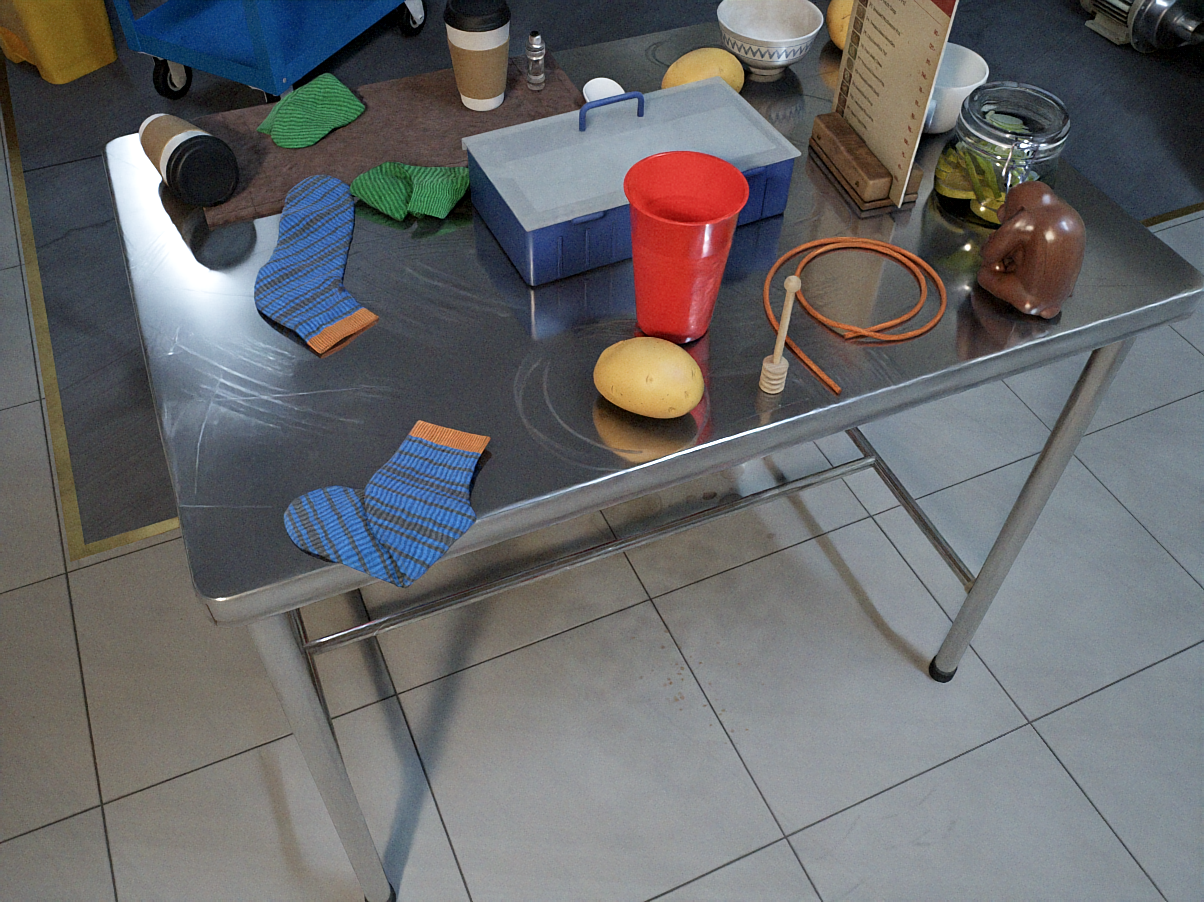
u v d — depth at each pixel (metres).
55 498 1.707
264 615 0.736
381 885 1.238
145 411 1.833
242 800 1.386
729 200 0.829
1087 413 1.094
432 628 1.563
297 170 1.023
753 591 1.619
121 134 2.385
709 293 0.841
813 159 1.062
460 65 1.055
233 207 0.983
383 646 1.542
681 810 1.391
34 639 1.535
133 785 1.396
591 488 0.784
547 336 0.883
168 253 0.943
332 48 2.364
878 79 0.980
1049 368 1.956
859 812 1.395
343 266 0.932
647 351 0.792
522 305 0.908
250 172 1.019
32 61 2.515
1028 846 1.370
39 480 1.728
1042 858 1.360
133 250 0.945
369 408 0.825
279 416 0.817
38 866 1.324
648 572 1.637
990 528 1.709
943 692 1.514
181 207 0.987
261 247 0.951
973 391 1.912
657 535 1.428
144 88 2.513
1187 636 1.584
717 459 0.824
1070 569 1.659
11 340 1.941
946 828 1.383
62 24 2.435
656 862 1.346
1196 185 2.352
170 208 0.986
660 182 0.840
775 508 1.725
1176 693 1.520
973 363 0.876
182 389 0.834
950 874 1.344
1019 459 1.809
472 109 1.098
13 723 1.448
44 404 1.838
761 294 0.924
